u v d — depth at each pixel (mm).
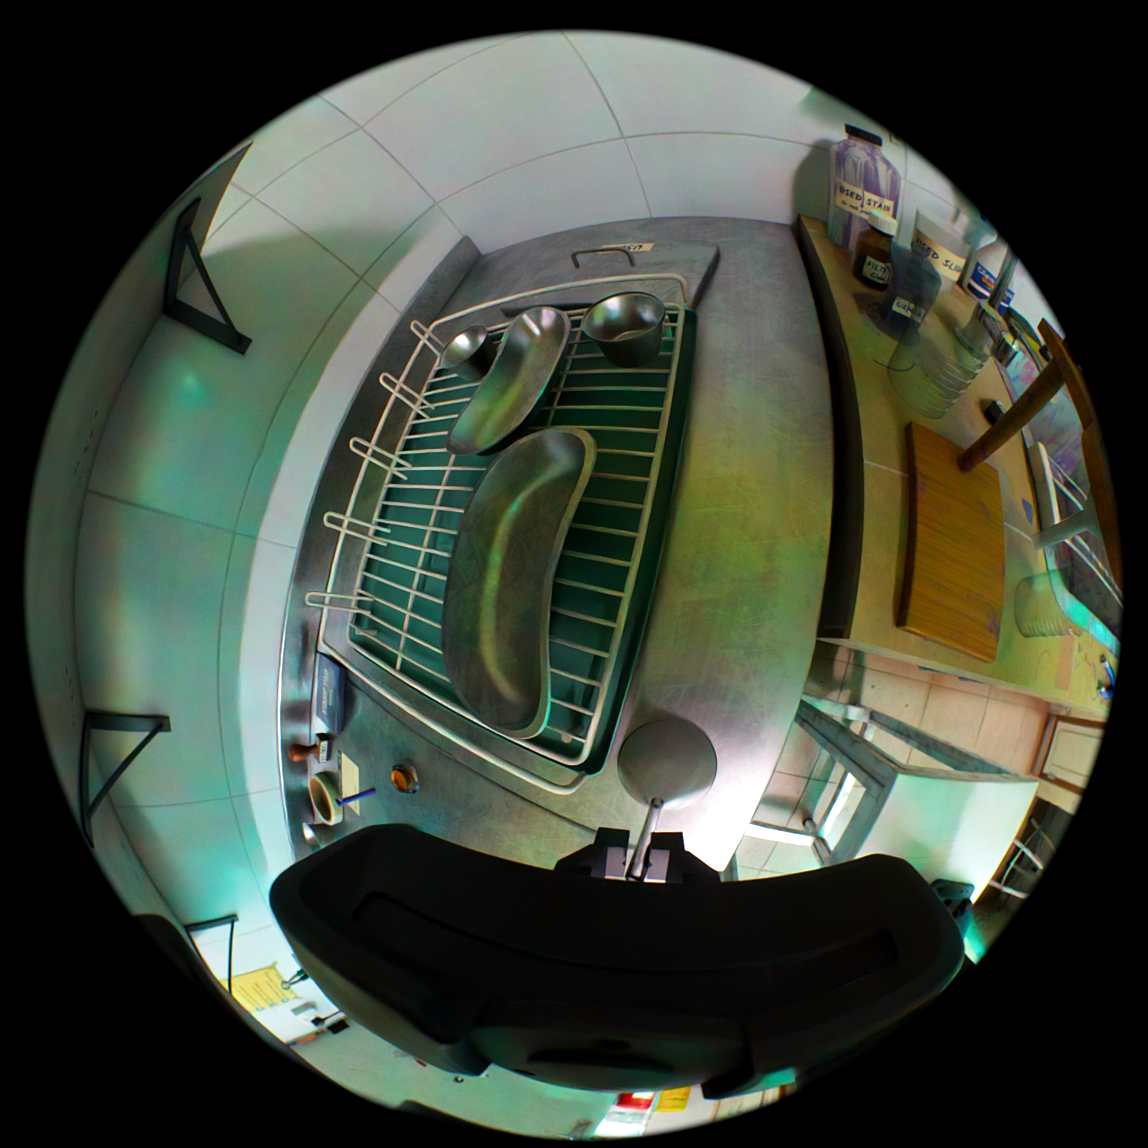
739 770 190
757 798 181
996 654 93
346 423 357
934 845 131
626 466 251
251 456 256
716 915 54
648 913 60
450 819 269
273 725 334
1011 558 97
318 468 352
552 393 290
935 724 610
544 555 229
